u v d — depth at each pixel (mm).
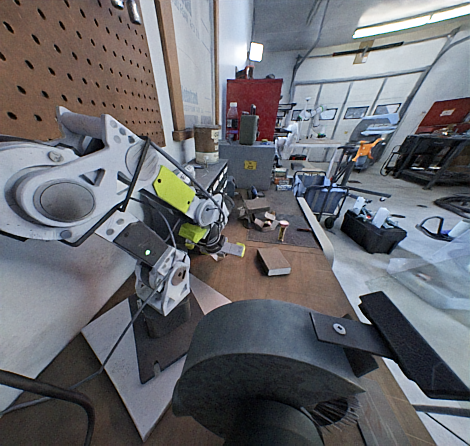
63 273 345
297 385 154
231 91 1485
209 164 770
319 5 3397
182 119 734
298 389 156
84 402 255
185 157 842
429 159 4742
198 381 179
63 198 159
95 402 306
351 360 150
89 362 346
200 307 407
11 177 149
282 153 2761
